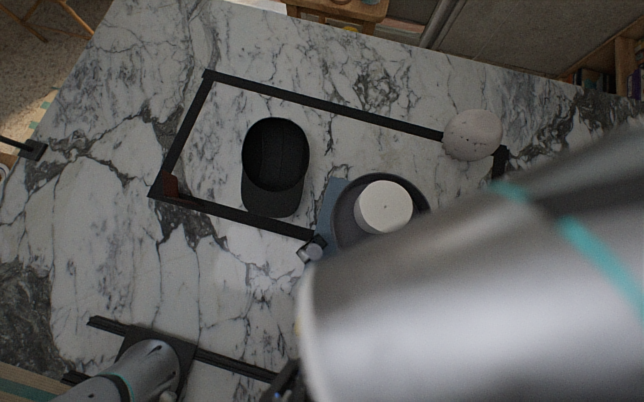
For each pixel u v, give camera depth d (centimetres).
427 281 8.9
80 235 62.9
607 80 140.3
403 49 77.5
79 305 59.1
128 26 78.2
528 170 10.8
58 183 66.0
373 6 81.3
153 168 67.3
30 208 64.3
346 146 69.6
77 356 56.6
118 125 70.2
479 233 9.0
